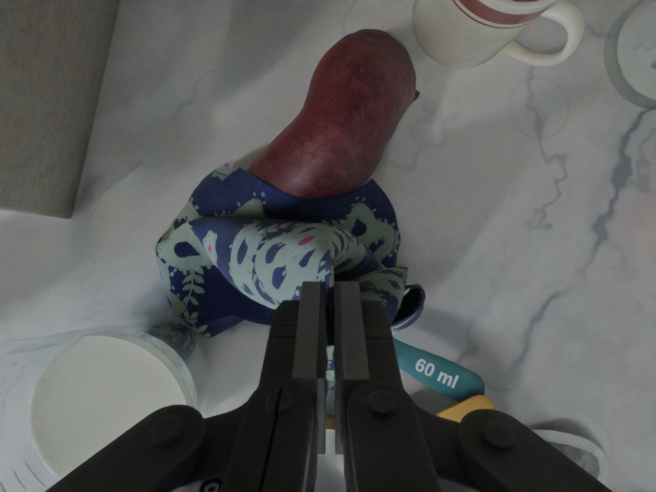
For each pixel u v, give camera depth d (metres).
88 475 0.065
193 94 0.325
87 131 0.310
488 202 0.340
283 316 0.106
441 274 0.335
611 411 0.342
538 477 0.063
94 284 0.314
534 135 0.345
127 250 0.317
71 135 0.290
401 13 0.340
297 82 0.332
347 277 0.250
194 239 0.296
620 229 0.348
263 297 0.196
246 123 0.327
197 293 0.298
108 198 0.317
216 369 0.319
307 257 0.156
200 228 0.278
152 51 0.324
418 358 0.295
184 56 0.325
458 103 0.341
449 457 0.072
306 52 0.333
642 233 0.350
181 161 0.322
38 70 0.243
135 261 0.317
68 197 0.302
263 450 0.068
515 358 0.337
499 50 0.318
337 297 0.106
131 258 0.317
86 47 0.287
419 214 0.335
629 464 0.341
